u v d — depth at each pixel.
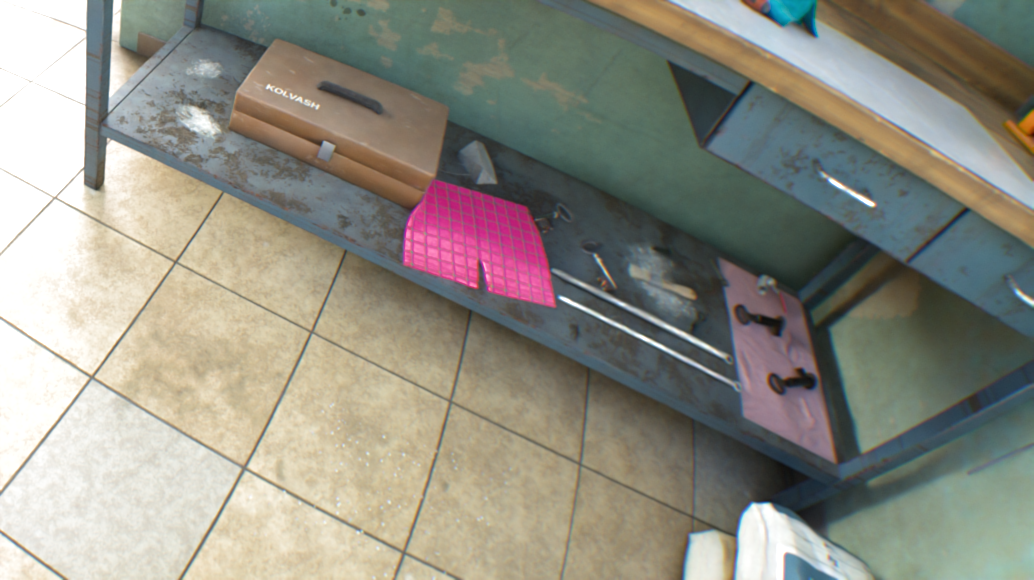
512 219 1.004
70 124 1.592
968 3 0.336
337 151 1.086
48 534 0.840
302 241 1.273
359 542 0.784
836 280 0.651
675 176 0.942
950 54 0.378
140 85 1.356
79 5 2.070
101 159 1.352
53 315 1.160
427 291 1.146
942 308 0.400
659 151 0.949
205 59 1.431
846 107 0.326
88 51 1.150
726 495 0.659
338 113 1.109
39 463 0.934
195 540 0.821
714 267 0.845
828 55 0.388
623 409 0.862
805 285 0.764
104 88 1.207
